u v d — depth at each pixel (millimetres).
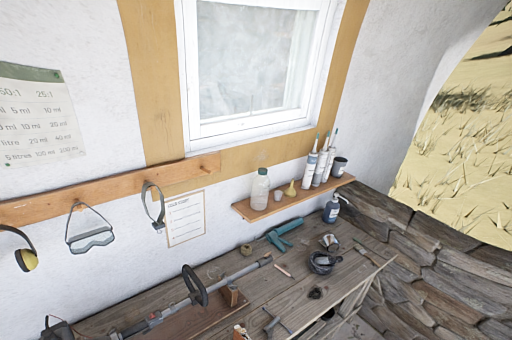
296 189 1529
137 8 731
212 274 1439
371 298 2039
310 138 1481
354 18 1206
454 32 1764
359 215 1907
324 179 1594
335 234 1761
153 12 754
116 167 932
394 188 3942
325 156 1449
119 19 722
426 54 1724
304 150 1506
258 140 1262
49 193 827
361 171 2078
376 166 2196
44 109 726
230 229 1495
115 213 1024
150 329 1063
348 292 1391
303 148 1491
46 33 668
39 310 1050
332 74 1313
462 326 1570
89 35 704
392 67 1585
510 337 1453
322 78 1328
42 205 831
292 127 1409
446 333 1660
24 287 964
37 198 812
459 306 1550
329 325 1786
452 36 1778
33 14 652
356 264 1553
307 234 1746
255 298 1331
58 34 677
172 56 842
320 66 1294
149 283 1342
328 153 1500
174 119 961
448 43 1799
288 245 1652
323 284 1424
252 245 1635
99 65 745
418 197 3733
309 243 1677
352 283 1439
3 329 1013
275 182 1509
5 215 790
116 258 1140
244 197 1419
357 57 1357
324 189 1545
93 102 784
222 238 1496
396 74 1650
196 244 1393
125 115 858
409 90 1852
